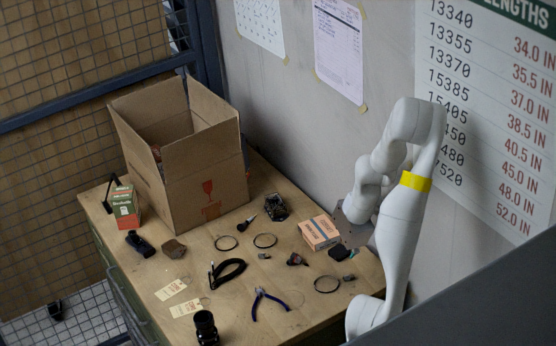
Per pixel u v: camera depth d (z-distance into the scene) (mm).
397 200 1369
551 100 1190
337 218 1868
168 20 2629
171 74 2432
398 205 1365
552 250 116
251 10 2134
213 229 2125
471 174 1489
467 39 1333
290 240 2049
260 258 1997
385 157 1516
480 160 1443
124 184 2369
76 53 2201
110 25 2219
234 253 2026
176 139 2376
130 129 2029
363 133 1835
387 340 105
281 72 2121
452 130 1492
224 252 2034
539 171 1289
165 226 2159
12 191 2300
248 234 2090
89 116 2334
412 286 1905
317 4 1782
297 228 2090
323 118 1998
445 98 1471
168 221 2119
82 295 3229
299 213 2147
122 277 2121
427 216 1711
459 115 1450
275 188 2264
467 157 1480
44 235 2451
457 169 1528
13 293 2487
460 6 1311
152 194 2160
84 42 2174
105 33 2223
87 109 2318
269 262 1980
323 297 1845
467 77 1379
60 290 2568
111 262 2220
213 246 2060
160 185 2033
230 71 2470
